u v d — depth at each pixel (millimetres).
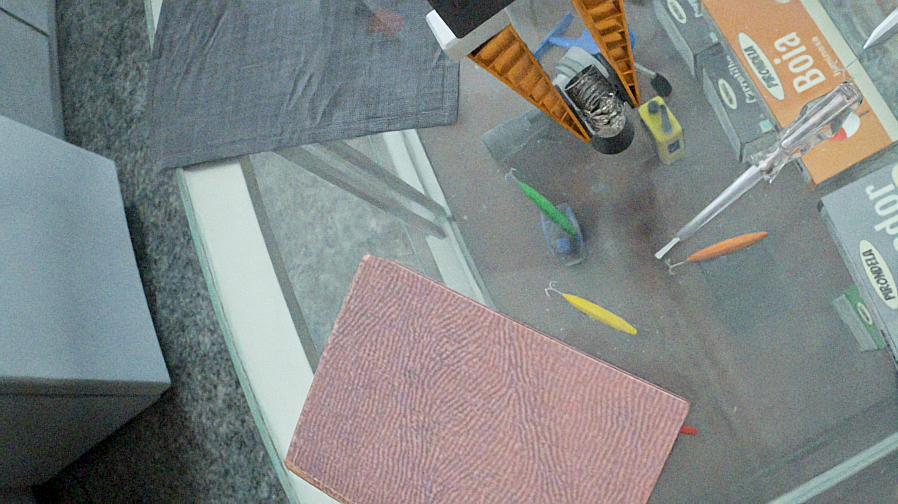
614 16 312
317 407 370
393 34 425
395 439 367
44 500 1256
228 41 431
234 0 435
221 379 1326
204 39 432
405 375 371
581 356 369
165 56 432
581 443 364
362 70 423
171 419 1319
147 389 1197
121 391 1124
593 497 361
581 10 304
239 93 425
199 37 432
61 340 970
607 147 402
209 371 1329
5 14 1203
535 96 332
